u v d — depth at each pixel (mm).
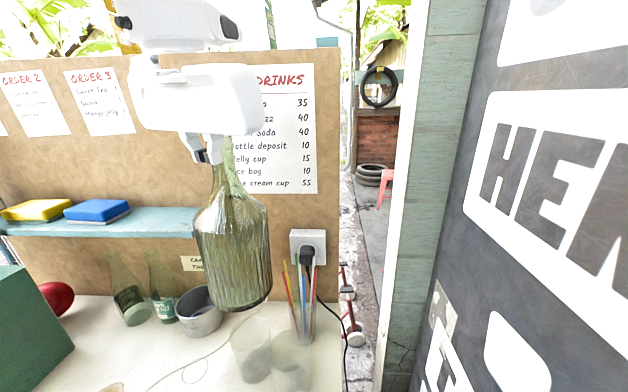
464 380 465
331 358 513
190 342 555
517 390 330
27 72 461
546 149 285
